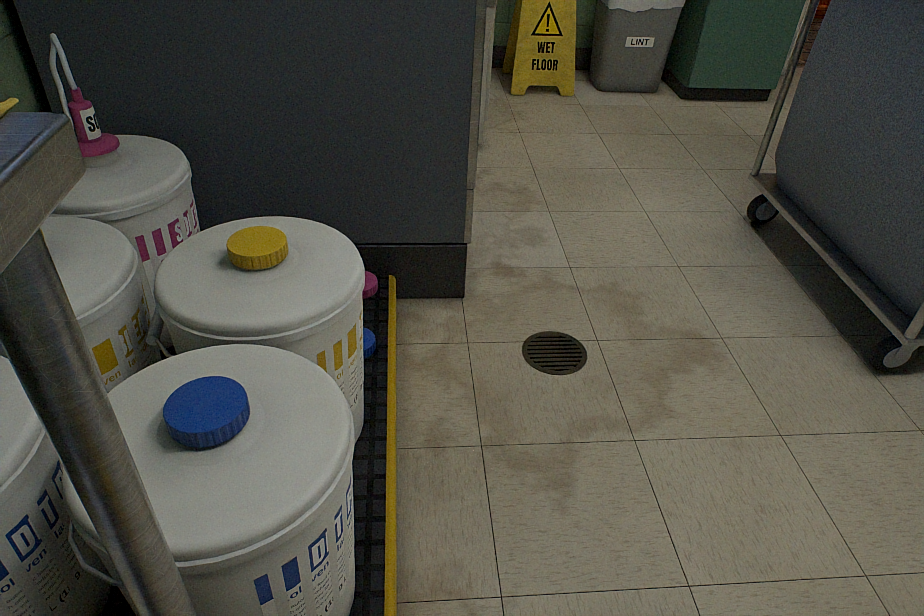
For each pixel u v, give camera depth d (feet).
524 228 6.308
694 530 3.725
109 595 2.892
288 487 2.076
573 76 9.177
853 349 5.093
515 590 3.386
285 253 2.995
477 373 4.665
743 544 3.669
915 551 3.688
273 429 2.246
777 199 6.041
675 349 4.985
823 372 4.860
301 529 2.076
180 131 4.317
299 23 3.974
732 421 4.417
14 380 2.386
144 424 2.237
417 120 4.411
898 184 4.621
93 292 2.827
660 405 4.503
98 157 3.630
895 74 4.644
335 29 4.013
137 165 3.751
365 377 4.061
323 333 2.906
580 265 5.842
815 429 4.396
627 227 6.422
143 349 3.230
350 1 3.924
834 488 4.012
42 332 1.021
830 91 5.333
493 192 6.864
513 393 4.524
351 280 2.994
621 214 6.624
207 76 4.118
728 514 3.823
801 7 8.642
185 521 1.960
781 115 9.104
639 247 6.136
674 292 5.583
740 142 8.265
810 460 4.179
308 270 3.011
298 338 2.803
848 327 5.313
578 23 9.853
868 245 4.941
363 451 3.600
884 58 4.749
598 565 3.522
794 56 5.736
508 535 3.640
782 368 4.872
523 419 4.336
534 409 4.414
